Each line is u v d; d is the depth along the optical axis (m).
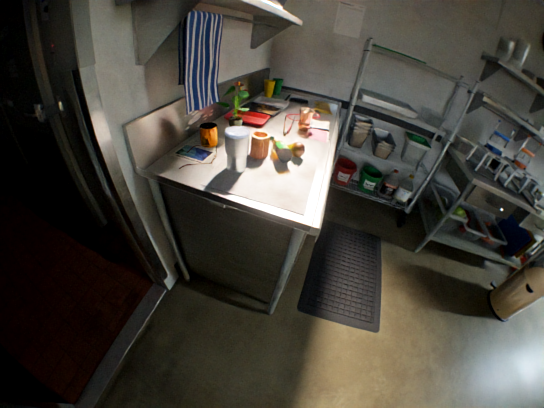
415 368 0.966
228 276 1.116
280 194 0.734
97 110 0.494
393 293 1.397
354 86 1.594
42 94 0.729
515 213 1.192
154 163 0.792
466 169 1.189
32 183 1.719
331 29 1.398
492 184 1.088
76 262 1.222
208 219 0.837
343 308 1.287
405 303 1.334
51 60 0.658
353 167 1.960
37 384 0.540
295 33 1.503
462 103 1.345
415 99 1.506
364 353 1.065
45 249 1.213
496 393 0.690
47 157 1.127
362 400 0.846
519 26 0.719
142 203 0.833
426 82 1.383
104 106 0.515
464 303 1.313
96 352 0.836
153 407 0.712
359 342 1.120
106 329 0.957
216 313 1.190
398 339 1.128
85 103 0.453
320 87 1.740
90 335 0.896
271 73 1.791
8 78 0.745
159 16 0.453
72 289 1.068
